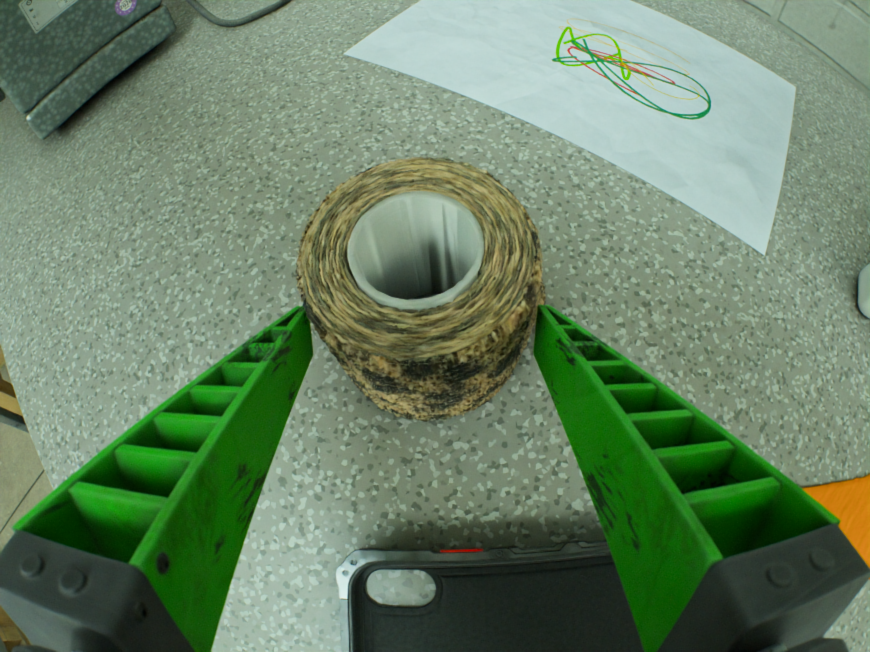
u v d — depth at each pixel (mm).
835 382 188
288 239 234
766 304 207
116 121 295
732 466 77
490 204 151
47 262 245
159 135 279
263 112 276
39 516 53
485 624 159
